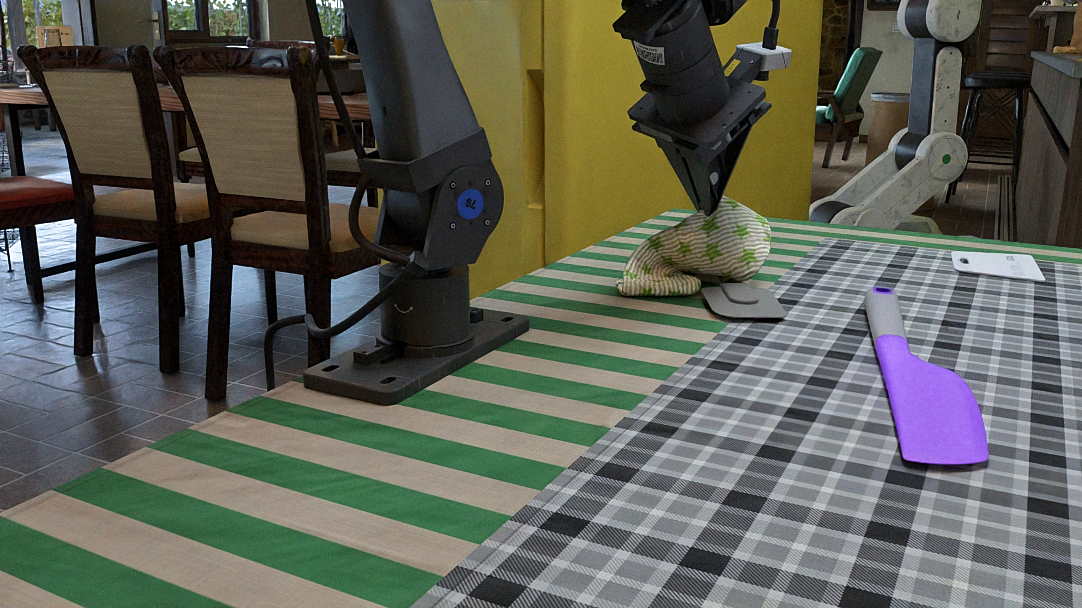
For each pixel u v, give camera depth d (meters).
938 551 0.428
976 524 0.453
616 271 0.939
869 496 0.480
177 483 0.488
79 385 2.630
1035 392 0.624
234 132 2.293
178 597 0.389
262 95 2.200
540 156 1.602
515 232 1.657
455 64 1.682
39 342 2.991
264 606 0.384
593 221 1.590
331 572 0.410
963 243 1.088
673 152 0.822
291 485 0.488
